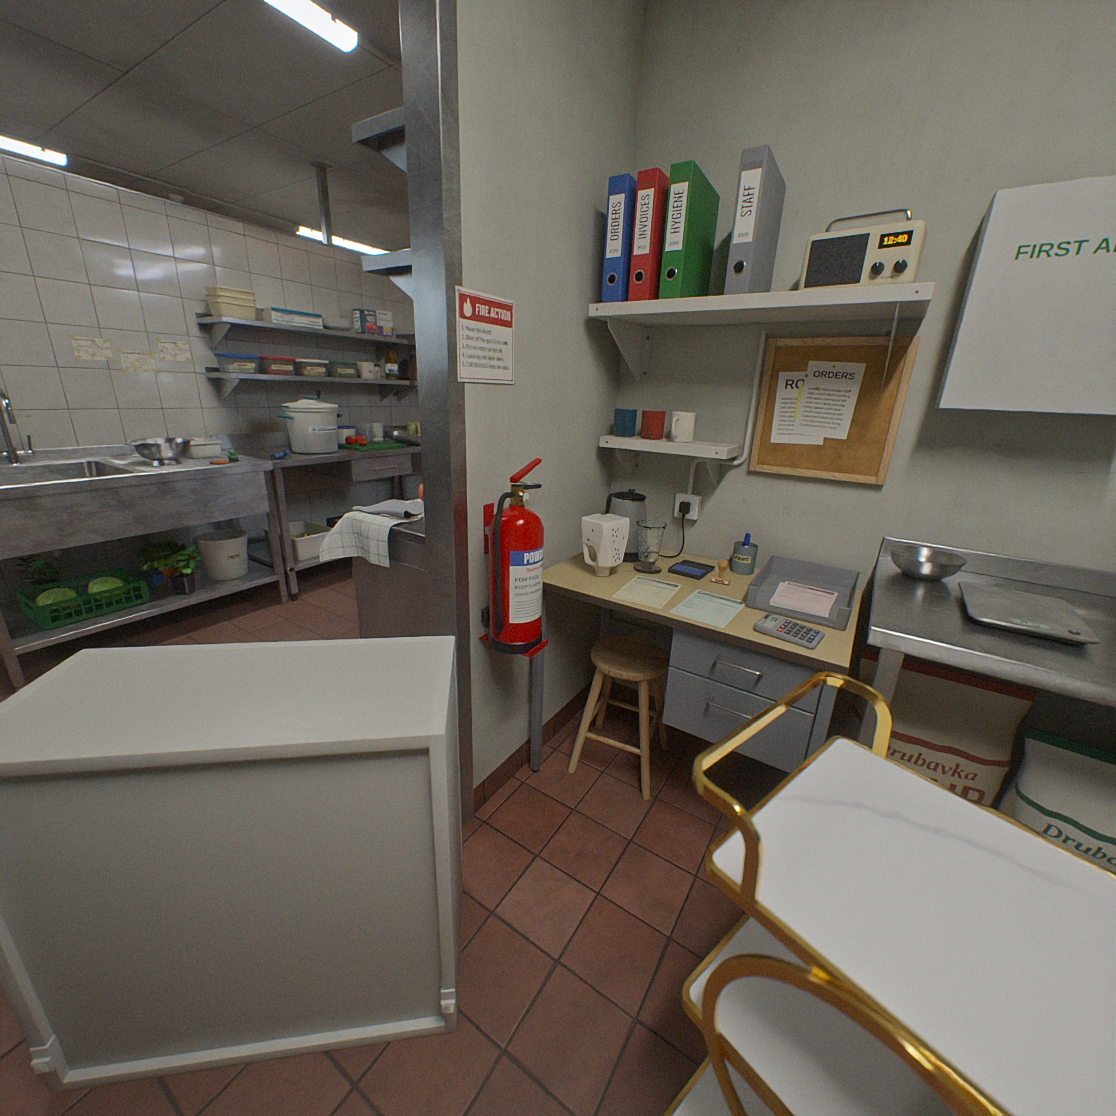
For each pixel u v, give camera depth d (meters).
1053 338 1.090
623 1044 1.052
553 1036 1.059
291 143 3.092
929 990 0.530
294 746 0.790
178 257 2.798
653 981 1.165
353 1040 1.024
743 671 1.250
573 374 1.567
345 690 0.928
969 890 0.641
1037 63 1.105
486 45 1.042
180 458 2.599
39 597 2.290
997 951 0.571
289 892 0.902
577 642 1.976
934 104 1.208
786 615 1.333
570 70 1.274
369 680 0.962
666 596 1.440
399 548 1.501
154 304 2.751
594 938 1.251
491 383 1.261
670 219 1.326
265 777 0.820
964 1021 0.505
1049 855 0.696
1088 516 1.236
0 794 0.762
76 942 0.868
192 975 0.930
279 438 3.443
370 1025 1.043
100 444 2.679
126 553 2.869
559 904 1.330
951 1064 0.472
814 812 0.753
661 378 1.733
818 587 1.545
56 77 2.485
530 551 1.264
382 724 0.840
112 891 0.846
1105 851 1.018
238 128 2.926
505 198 1.174
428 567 1.335
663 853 1.489
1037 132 1.129
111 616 2.373
